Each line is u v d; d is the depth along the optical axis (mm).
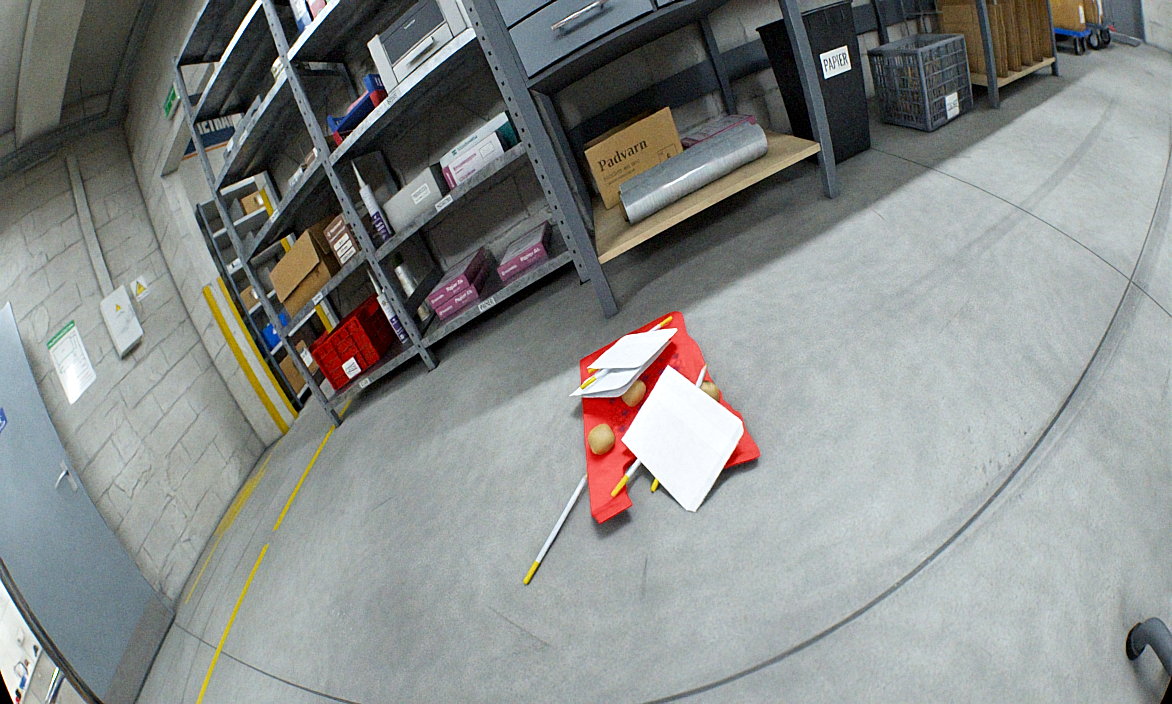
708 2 858
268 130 1233
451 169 1225
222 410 2005
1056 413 210
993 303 391
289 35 1219
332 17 1007
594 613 457
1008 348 327
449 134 1553
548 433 819
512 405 981
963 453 306
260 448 2288
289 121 1353
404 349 1493
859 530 348
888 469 374
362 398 1761
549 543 576
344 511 979
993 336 361
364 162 1572
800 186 1095
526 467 767
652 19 770
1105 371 147
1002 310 370
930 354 435
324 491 1160
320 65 1354
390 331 1726
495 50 792
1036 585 135
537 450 792
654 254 1252
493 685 419
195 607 913
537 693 391
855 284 650
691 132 1572
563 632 452
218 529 1570
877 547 318
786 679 279
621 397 772
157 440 1325
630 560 498
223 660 589
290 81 1003
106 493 772
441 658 481
